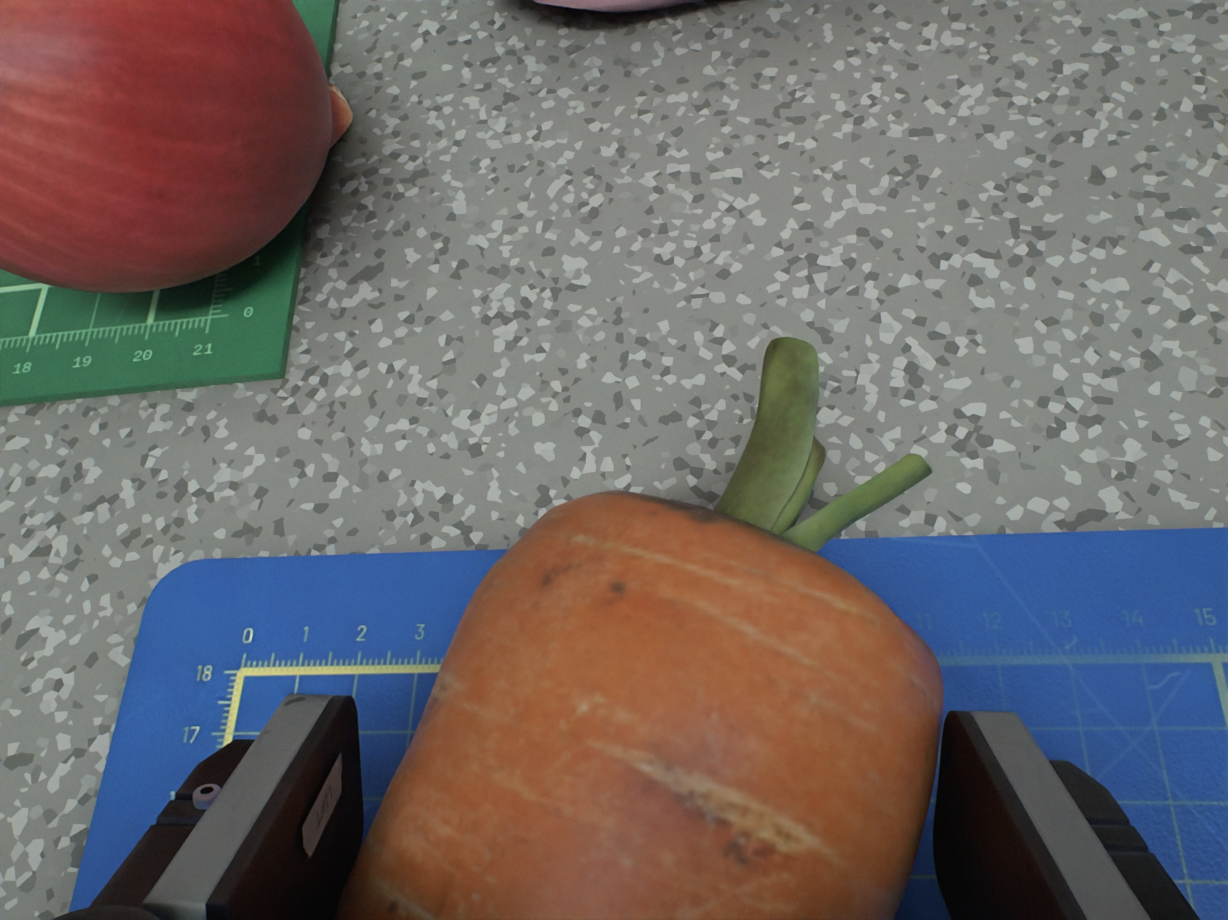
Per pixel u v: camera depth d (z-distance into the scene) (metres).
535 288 0.207
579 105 0.227
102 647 0.185
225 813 0.096
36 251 0.172
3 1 0.153
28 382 0.211
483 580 0.128
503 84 0.234
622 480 0.185
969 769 0.110
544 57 0.236
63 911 0.165
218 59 0.168
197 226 0.178
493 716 0.107
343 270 0.216
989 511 0.172
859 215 0.203
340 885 0.117
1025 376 0.182
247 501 0.194
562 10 0.242
